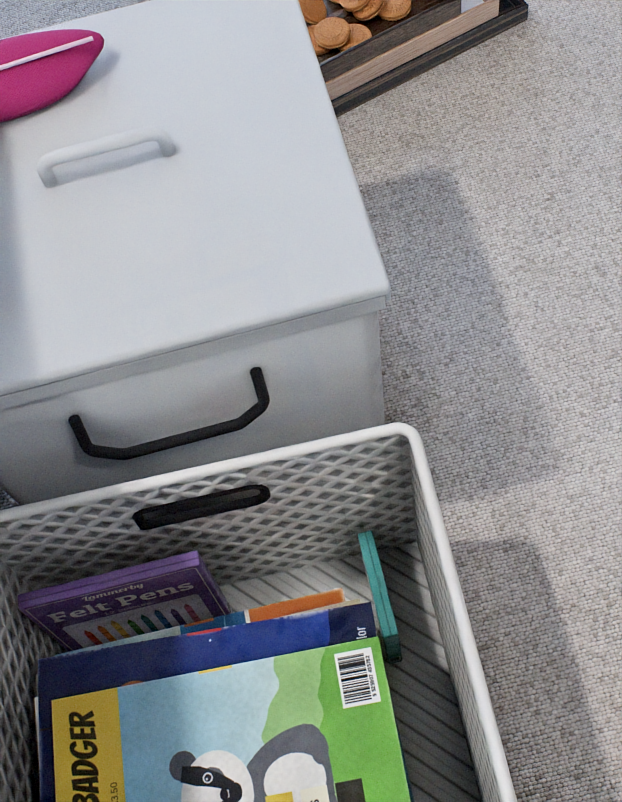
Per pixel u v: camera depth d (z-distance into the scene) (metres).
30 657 0.960
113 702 0.843
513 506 1.112
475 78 1.387
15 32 1.518
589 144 1.318
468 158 1.328
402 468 0.935
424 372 1.196
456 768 0.994
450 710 1.018
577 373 1.175
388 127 1.365
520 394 1.171
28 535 0.908
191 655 0.857
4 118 0.923
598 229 1.259
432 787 0.988
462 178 1.315
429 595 1.072
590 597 1.060
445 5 1.334
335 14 1.375
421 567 1.086
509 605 1.065
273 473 0.895
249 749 0.816
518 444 1.144
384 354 1.212
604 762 0.988
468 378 1.187
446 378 1.190
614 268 1.232
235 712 0.830
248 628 0.863
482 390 1.178
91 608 0.966
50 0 1.540
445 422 1.165
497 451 1.143
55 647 1.041
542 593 1.067
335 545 1.063
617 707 1.009
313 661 0.842
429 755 1.002
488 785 0.844
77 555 0.963
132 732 0.831
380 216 1.302
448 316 1.226
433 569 0.936
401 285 1.252
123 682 0.853
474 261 1.257
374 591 0.982
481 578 1.081
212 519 0.952
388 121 1.369
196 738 0.824
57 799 0.814
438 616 1.011
